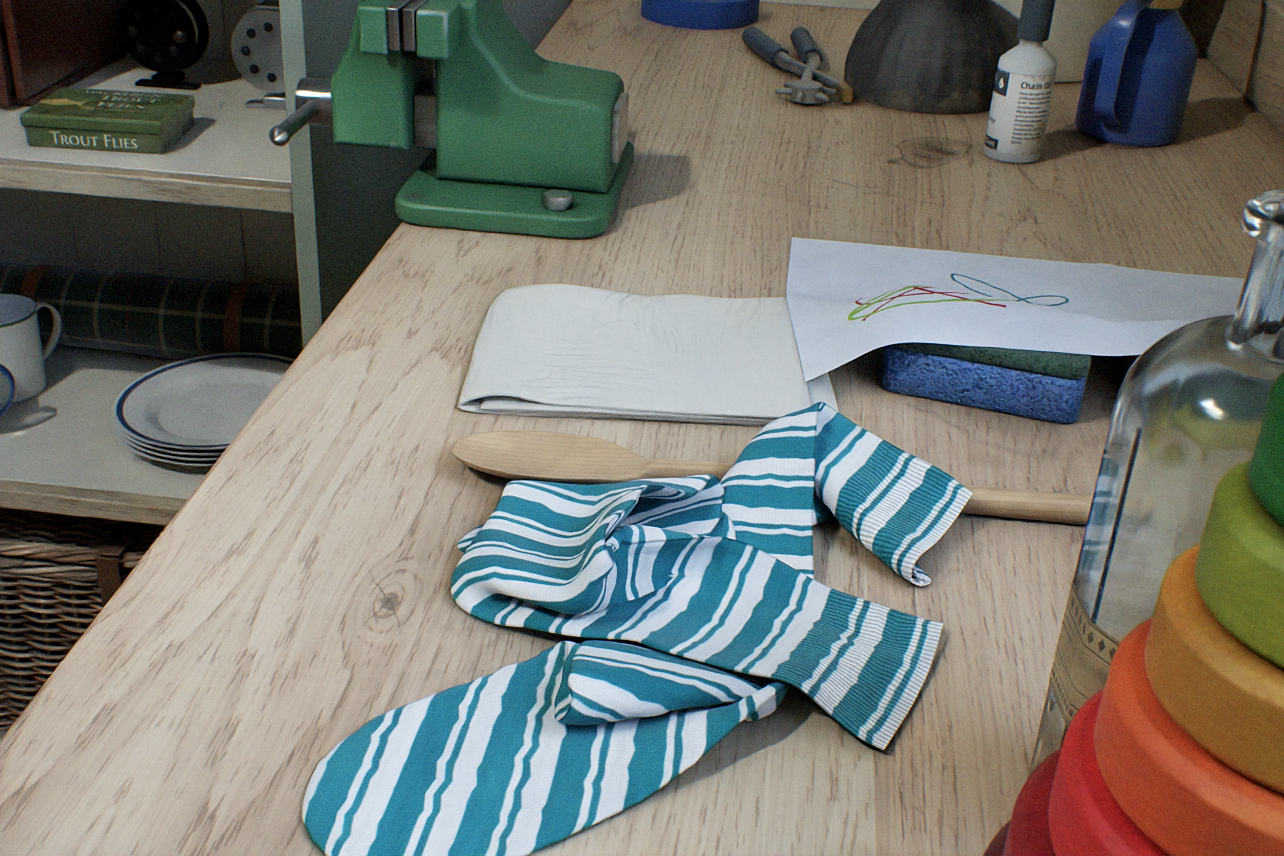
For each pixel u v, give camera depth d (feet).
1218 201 3.186
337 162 4.109
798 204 3.040
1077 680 1.295
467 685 1.572
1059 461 2.100
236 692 1.557
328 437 2.063
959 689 1.620
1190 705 0.815
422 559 1.800
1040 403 2.194
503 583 1.665
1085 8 3.917
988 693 1.616
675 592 1.712
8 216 5.514
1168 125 3.509
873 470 1.921
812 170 3.247
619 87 2.984
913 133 3.542
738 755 1.505
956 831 1.421
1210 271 2.805
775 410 2.148
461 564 1.728
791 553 1.810
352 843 1.357
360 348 2.326
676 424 2.146
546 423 2.130
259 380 5.101
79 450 4.781
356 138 2.909
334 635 1.654
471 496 1.938
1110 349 2.195
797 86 3.695
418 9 2.670
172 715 1.520
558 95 2.824
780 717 1.562
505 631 1.676
